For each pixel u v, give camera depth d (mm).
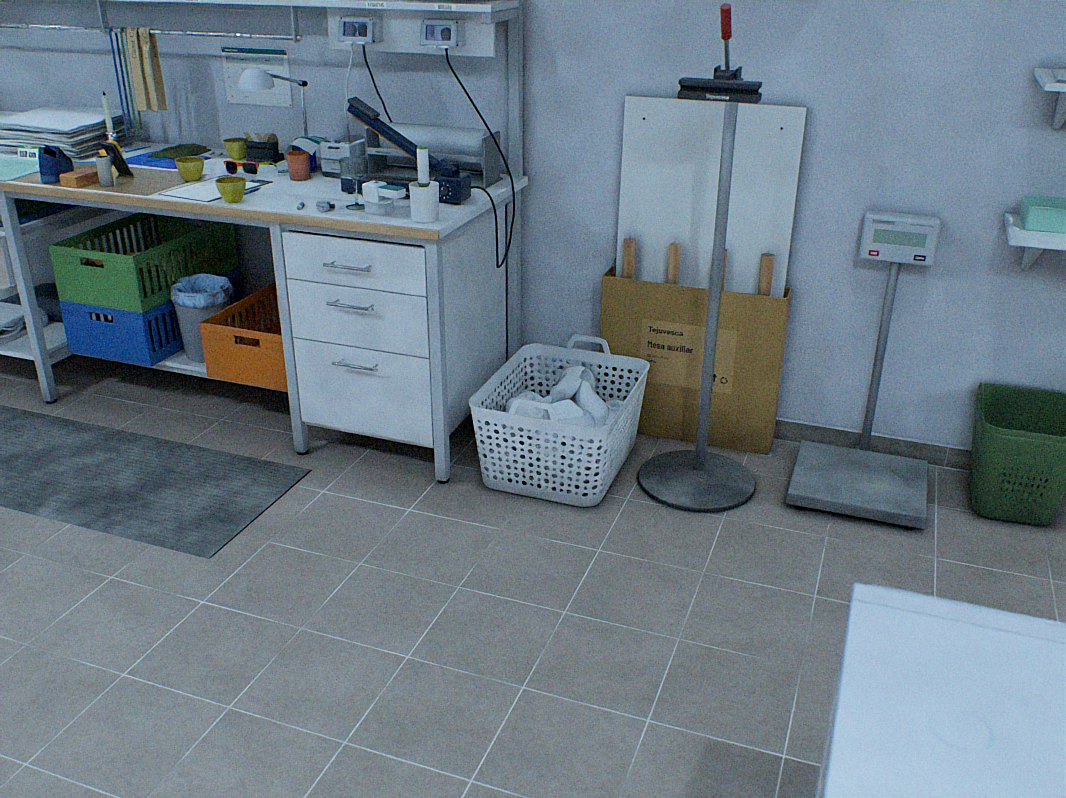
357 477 3425
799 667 2559
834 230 3316
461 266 3322
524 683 2502
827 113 3174
